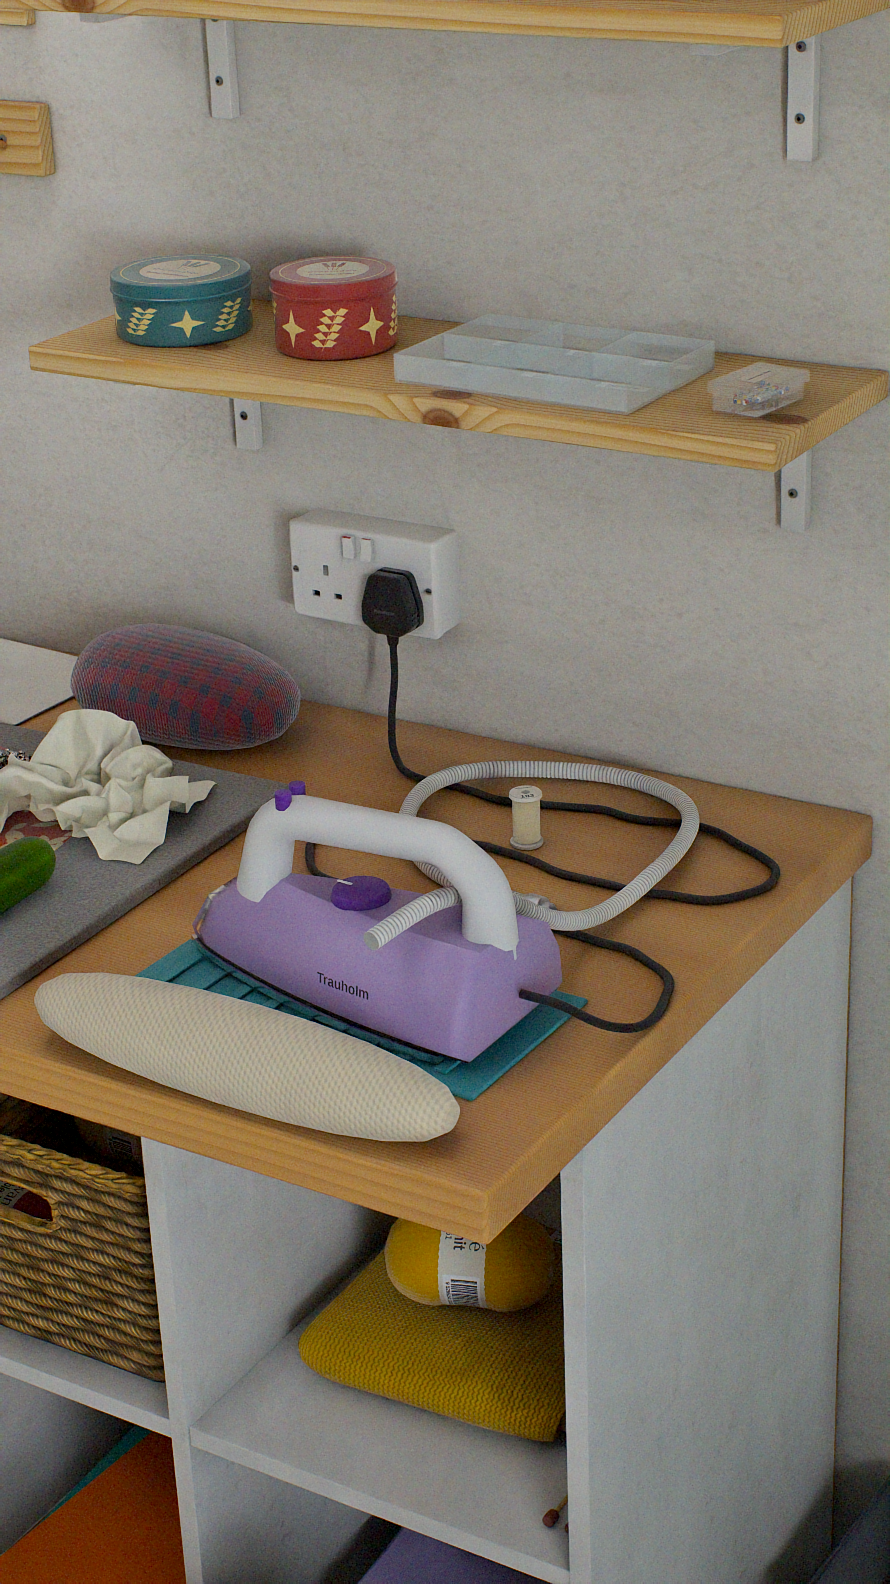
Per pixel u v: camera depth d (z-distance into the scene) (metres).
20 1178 2.092
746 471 1.993
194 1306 2.028
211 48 2.086
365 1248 2.251
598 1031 1.754
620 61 1.918
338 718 2.266
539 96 1.964
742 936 1.869
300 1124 1.651
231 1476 2.126
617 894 1.900
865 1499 2.325
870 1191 2.192
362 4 1.781
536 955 1.733
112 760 2.095
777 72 1.857
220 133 2.130
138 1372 2.108
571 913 1.846
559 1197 2.330
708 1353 1.996
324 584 2.199
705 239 1.936
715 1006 1.837
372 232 2.089
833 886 1.997
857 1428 2.298
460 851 1.692
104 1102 1.729
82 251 2.253
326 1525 2.284
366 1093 1.622
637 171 1.944
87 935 1.901
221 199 2.154
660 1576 1.997
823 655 2.018
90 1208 2.056
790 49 1.830
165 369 1.993
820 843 2.003
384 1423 2.050
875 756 2.028
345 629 2.259
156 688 2.190
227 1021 1.679
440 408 1.874
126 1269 2.067
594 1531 1.865
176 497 2.303
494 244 2.033
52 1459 2.541
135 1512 2.438
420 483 2.158
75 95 2.193
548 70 1.951
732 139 1.894
